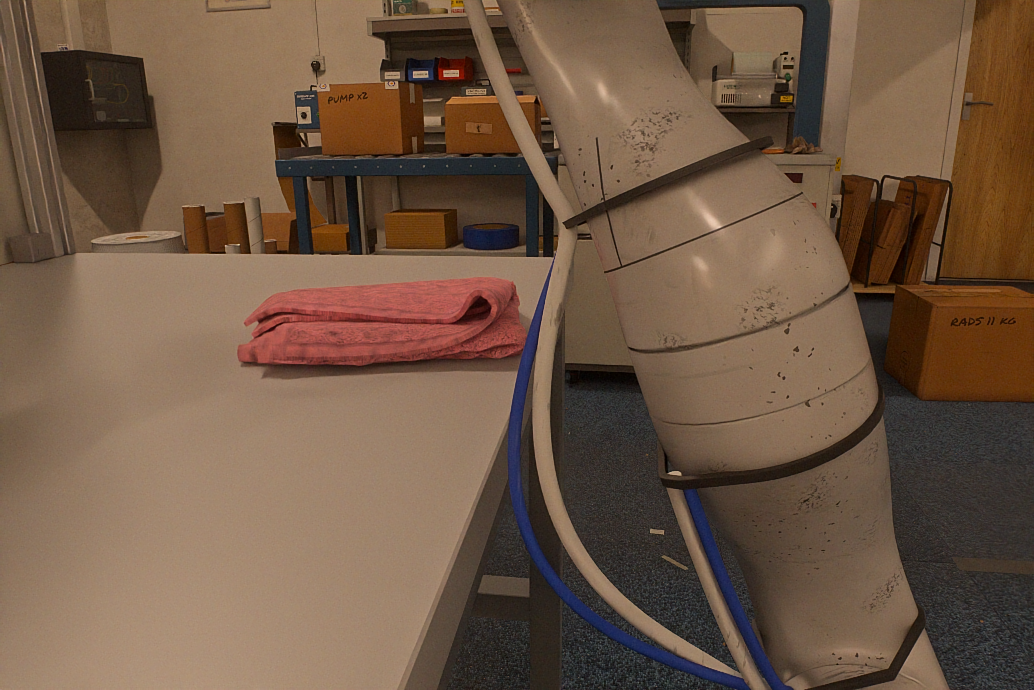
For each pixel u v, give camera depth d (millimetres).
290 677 212
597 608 1315
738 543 308
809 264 240
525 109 2315
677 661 297
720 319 241
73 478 337
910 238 3577
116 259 949
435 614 245
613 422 2152
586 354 2359
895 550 306
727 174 250
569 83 267
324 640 228
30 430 393
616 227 260
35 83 926
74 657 219
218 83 4393
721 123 269
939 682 313
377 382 465
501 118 2334
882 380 2469
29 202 954
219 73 4372
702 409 255
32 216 960
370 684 209
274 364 485
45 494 322
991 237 4007
